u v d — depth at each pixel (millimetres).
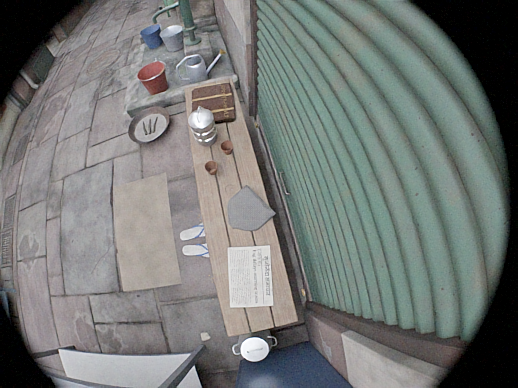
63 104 2185
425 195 321
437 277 292
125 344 1349
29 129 2136
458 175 236
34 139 2048
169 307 1444
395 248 443
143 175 1767
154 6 2957
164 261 1541
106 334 1368
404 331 384
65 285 1486
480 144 177
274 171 1641
